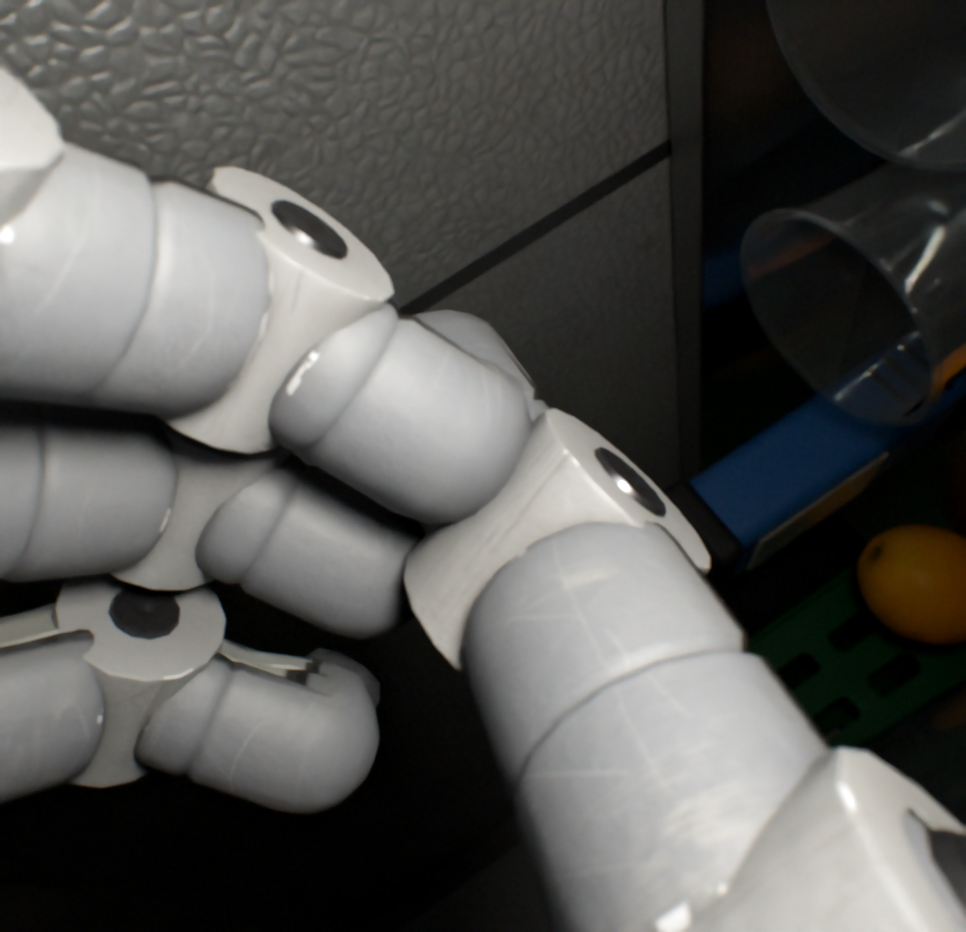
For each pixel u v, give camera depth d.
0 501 0.054
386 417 0.057
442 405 0.058
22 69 0.178
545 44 0.244
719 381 0.389
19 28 0.173
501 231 0.289
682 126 0.269
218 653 0.073
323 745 0.072
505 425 0.060
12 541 0.056
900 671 0.853
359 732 0.075
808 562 0.894
